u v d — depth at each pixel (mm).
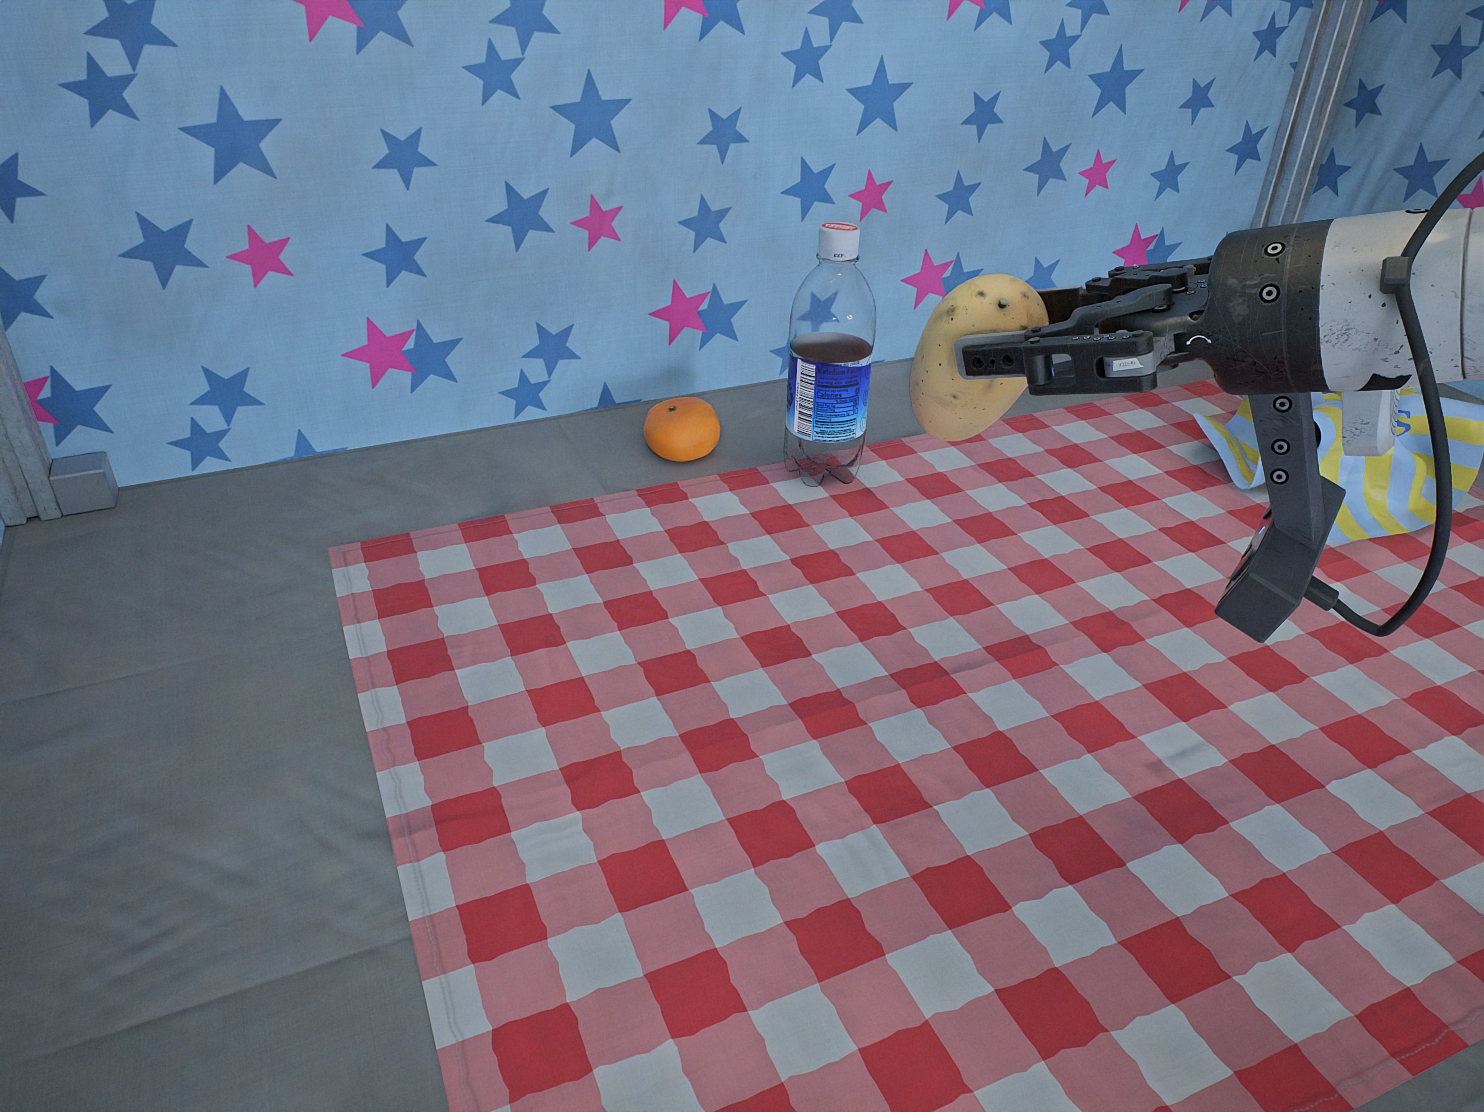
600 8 876
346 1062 484
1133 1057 494
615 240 982
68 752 645
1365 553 865
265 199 846
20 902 553
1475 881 586
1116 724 687
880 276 1121
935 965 533
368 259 901
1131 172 1187
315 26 801
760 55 950
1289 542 512
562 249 966
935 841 601
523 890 566
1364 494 912
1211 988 526
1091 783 642
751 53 946
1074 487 948
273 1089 473
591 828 603
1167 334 478
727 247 1032
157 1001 508
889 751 661
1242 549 868
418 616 766
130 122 784
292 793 621
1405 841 609
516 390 1017
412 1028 499
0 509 845
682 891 568
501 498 911
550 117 903
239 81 799
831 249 837
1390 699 714
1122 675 729
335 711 681
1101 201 1191
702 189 991
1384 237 433
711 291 1049
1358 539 882
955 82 1042
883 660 736
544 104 896
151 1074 478
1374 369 445
